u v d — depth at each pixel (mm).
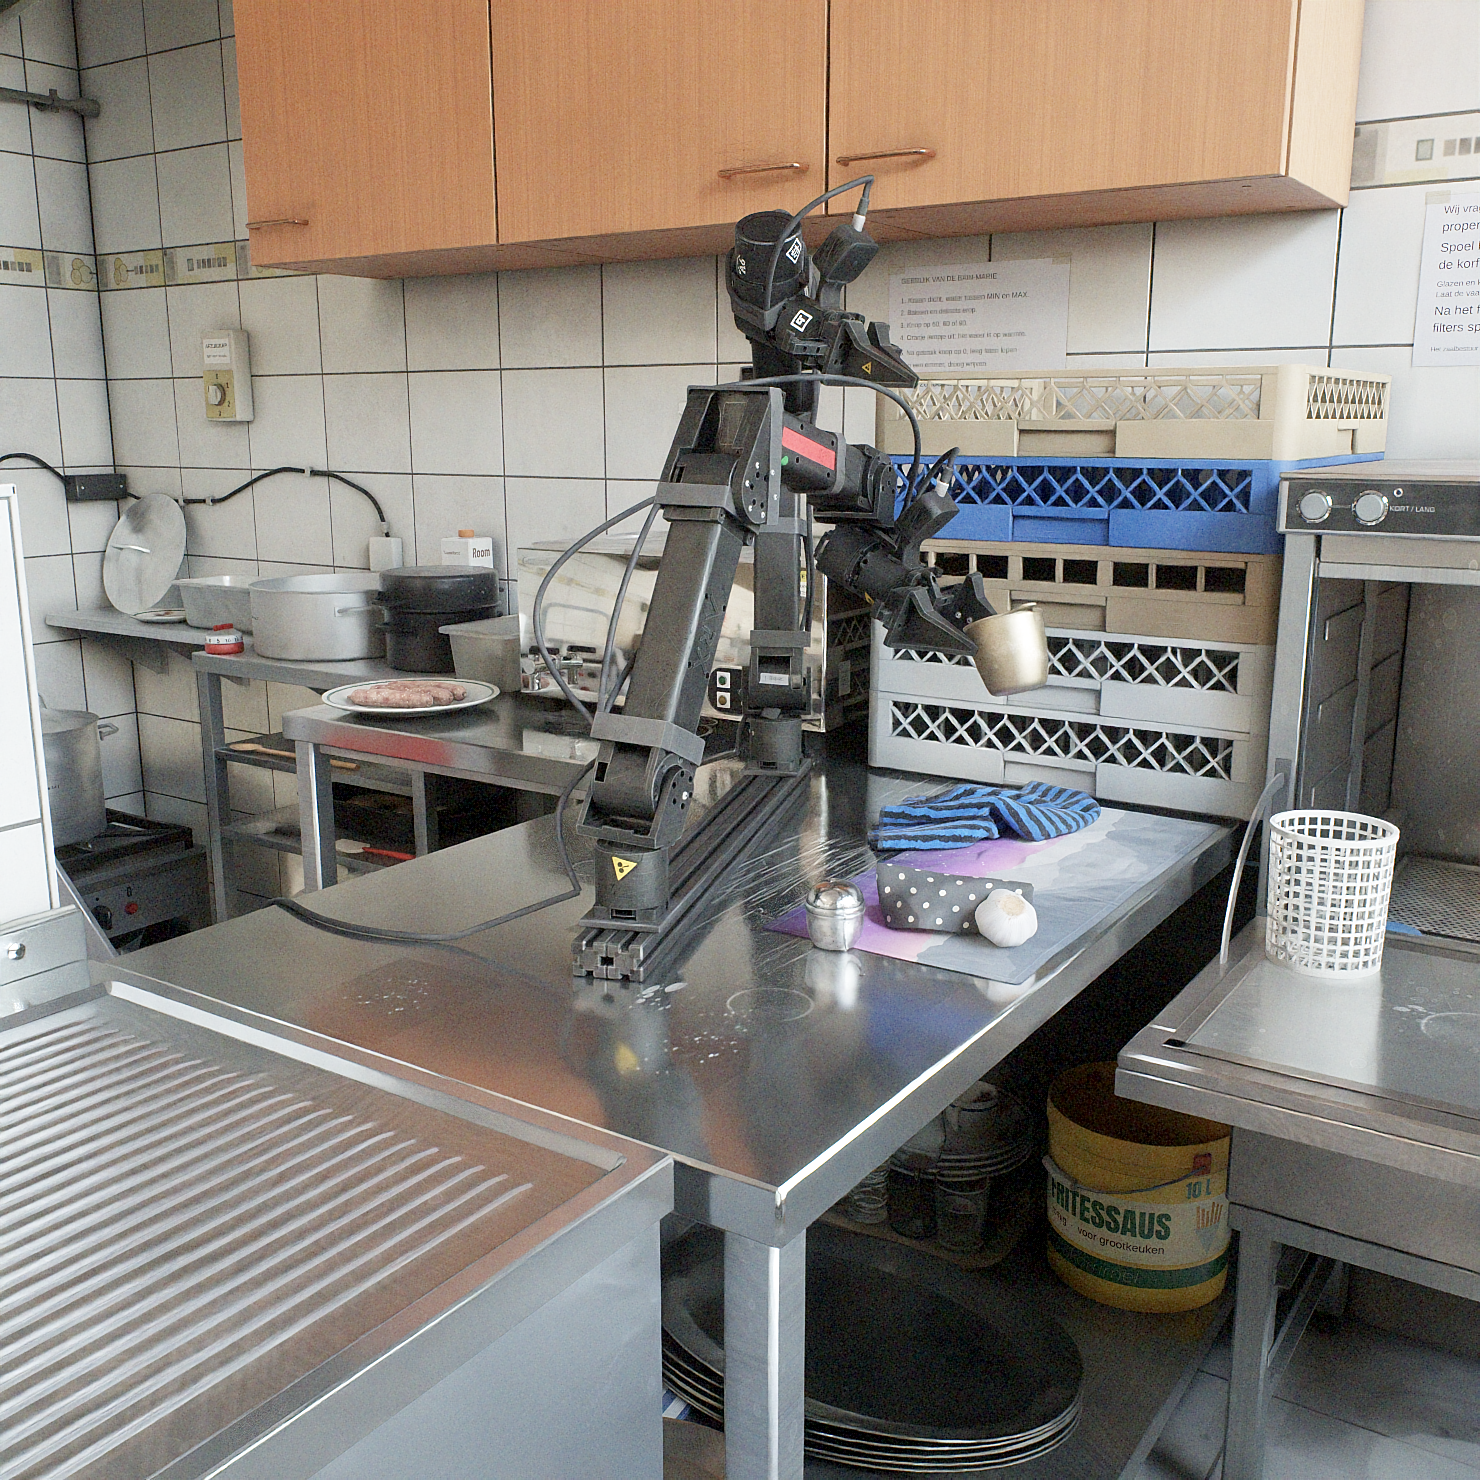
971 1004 1121
